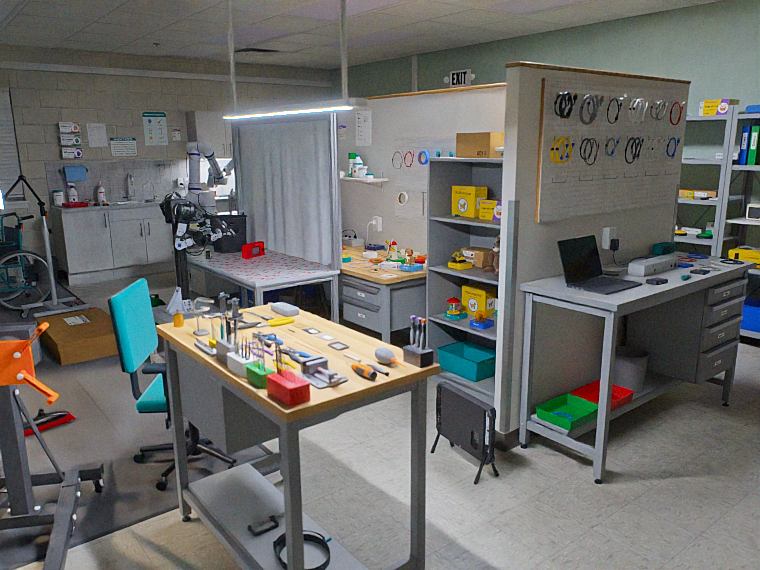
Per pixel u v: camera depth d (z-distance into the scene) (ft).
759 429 11.227
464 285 13.463
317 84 30.129
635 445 10.681
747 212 15.638
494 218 12.052
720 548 7.970
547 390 11.011
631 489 9.336
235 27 19.250
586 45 19.480
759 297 16.579
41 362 15.054
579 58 19.741
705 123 17.005
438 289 13.364
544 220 9.953
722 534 8.252
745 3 15.797
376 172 16.076
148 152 25.857
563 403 10.933
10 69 22.328
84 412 12.210
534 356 10.578
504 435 10.438
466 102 13.241
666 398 12.612
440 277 13.337
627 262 11.640
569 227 10.553
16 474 7.883
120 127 24.997
